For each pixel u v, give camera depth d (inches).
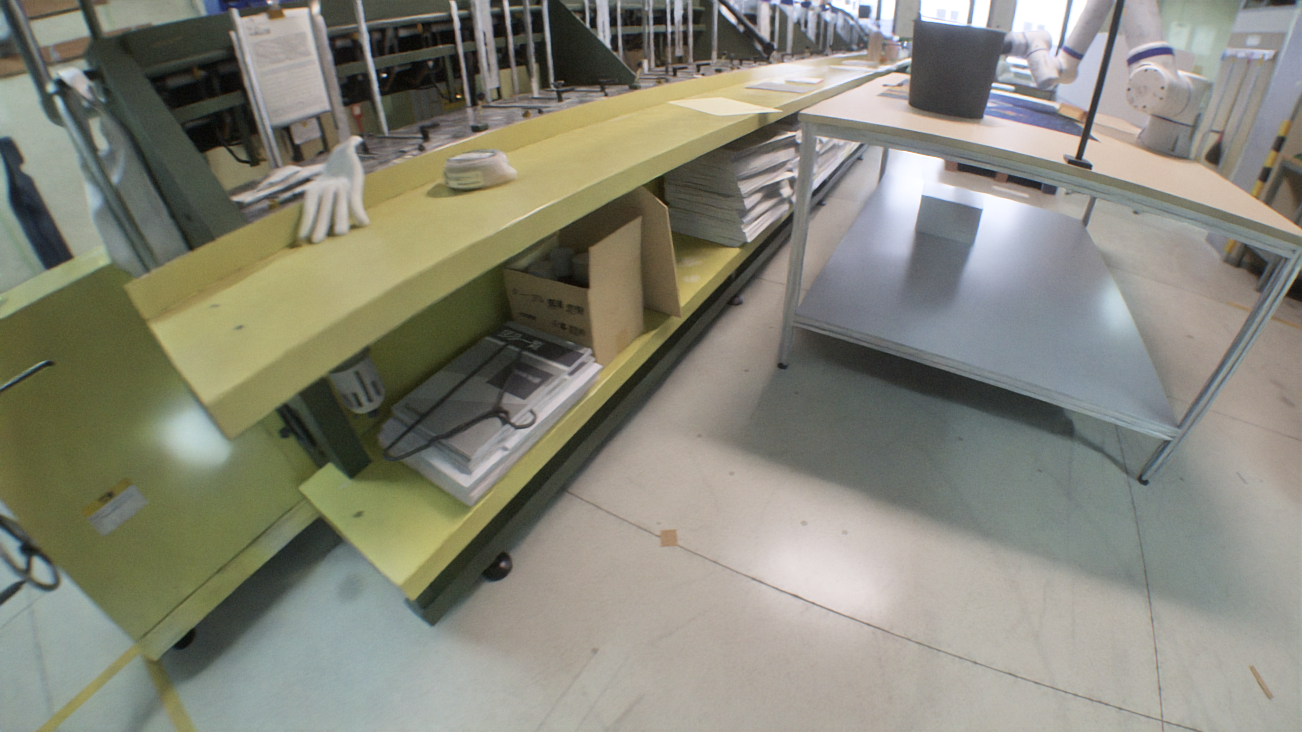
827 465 51.69
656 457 53.24
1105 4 51.59
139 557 28.77
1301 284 88.76
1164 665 29.56
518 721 31.16
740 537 44.91
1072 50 58.85
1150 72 43.98
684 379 63.77
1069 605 35.85
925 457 51.84
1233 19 172.03
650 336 50.32
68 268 29.53
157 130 23.39
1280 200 84.15
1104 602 35.41
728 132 49.39
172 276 20.94
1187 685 27.71
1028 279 67.41
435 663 34.32
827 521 45.93
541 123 44.05
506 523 40.33
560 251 47.98
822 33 167.52
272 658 32.53
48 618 30.26
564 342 43.58
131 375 30.33
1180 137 47.96
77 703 25.09
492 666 34.57
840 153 110.35
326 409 31.63
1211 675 27.75
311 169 31.40
